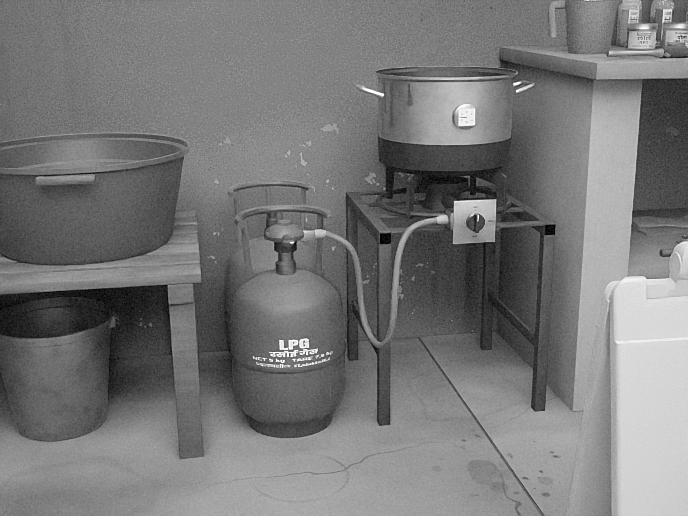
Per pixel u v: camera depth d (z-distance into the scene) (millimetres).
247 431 1995
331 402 1959
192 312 1795
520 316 2373
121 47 2193
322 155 2351
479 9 2319
